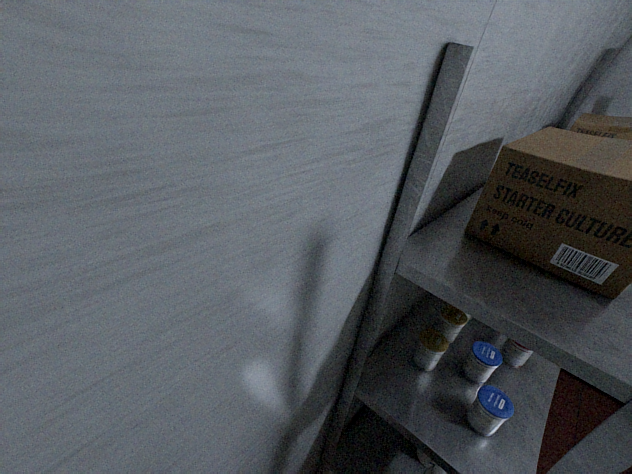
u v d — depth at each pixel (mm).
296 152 350
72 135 201
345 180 447
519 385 961
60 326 249
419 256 675
